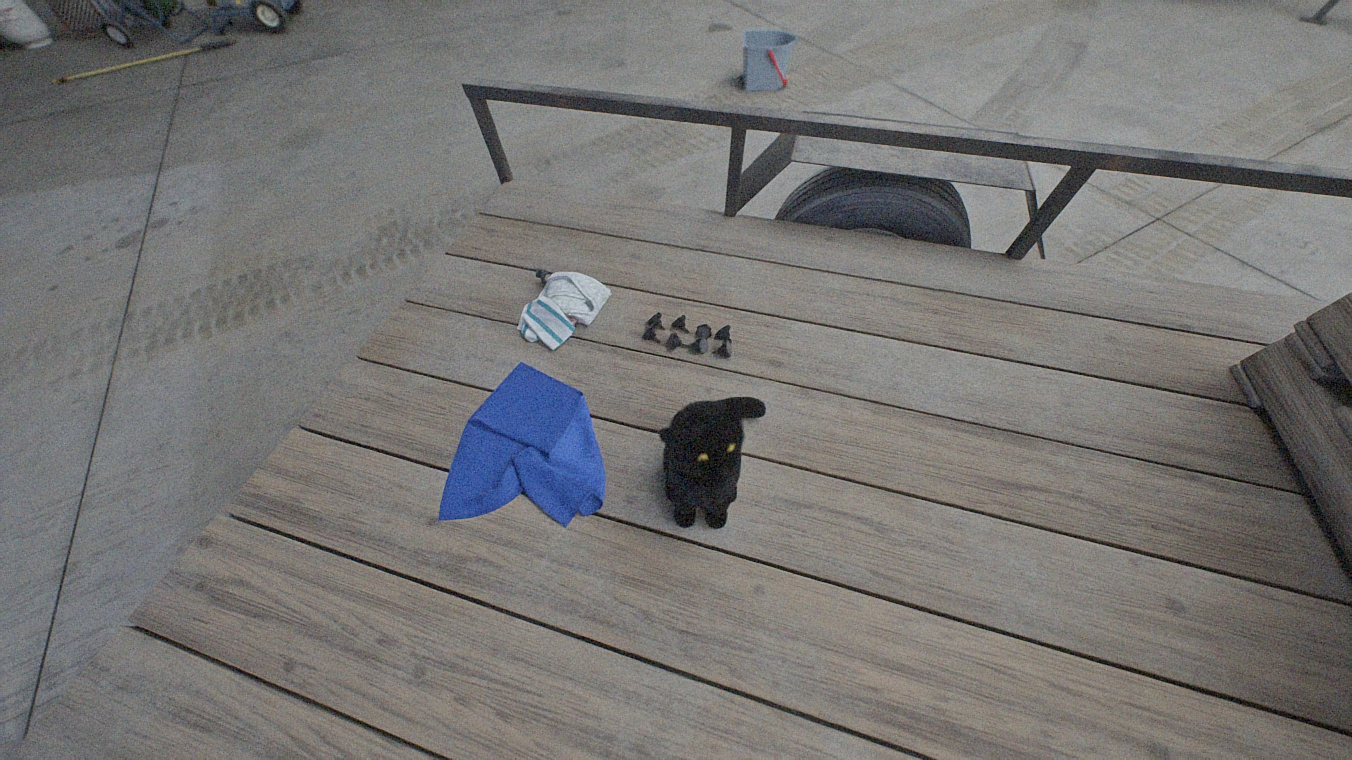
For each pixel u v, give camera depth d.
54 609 1.267
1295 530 0.775
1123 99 2.798
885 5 3.876
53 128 2.974
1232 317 1.052
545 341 1.048
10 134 2.941
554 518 0.824
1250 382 0.928
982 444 0.884
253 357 1.782
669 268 1.206
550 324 1.058
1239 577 0.746
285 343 1.820
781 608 0.729
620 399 0.968
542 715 0.655
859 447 0.887
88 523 1.408
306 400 1.655
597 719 0.651
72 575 1.318
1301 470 0.813
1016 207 2.201
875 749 0.623
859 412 0.933
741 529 0.803
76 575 1.318
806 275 1.176
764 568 0.765
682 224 1.313
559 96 1.171
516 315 1.123
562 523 0.815
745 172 1.511
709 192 2.346
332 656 0.706
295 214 2.335
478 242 1.292
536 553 0.789
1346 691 0.646
